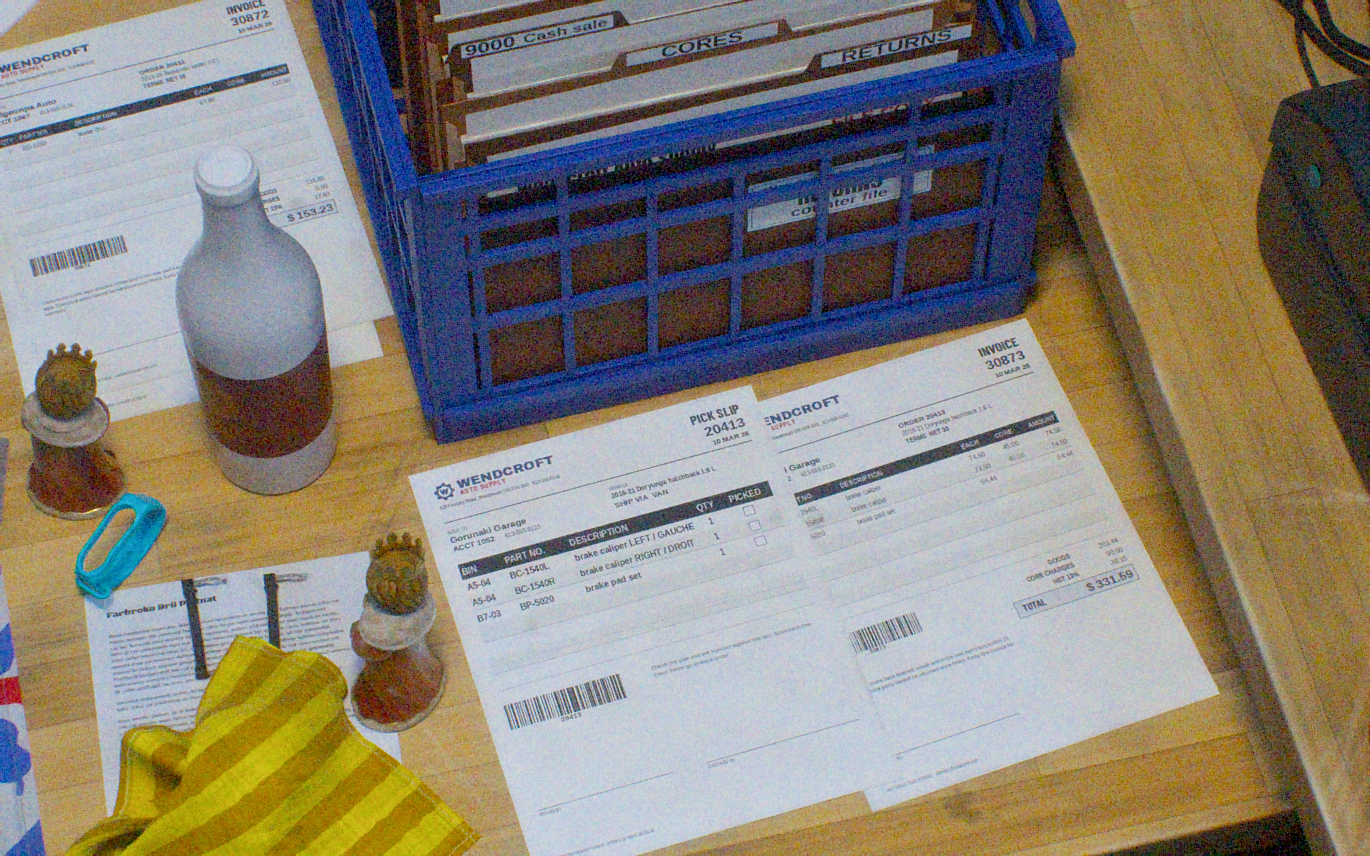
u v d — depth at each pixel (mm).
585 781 1935
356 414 2067
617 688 1967
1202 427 1879
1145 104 1998
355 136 2130
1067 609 1995
